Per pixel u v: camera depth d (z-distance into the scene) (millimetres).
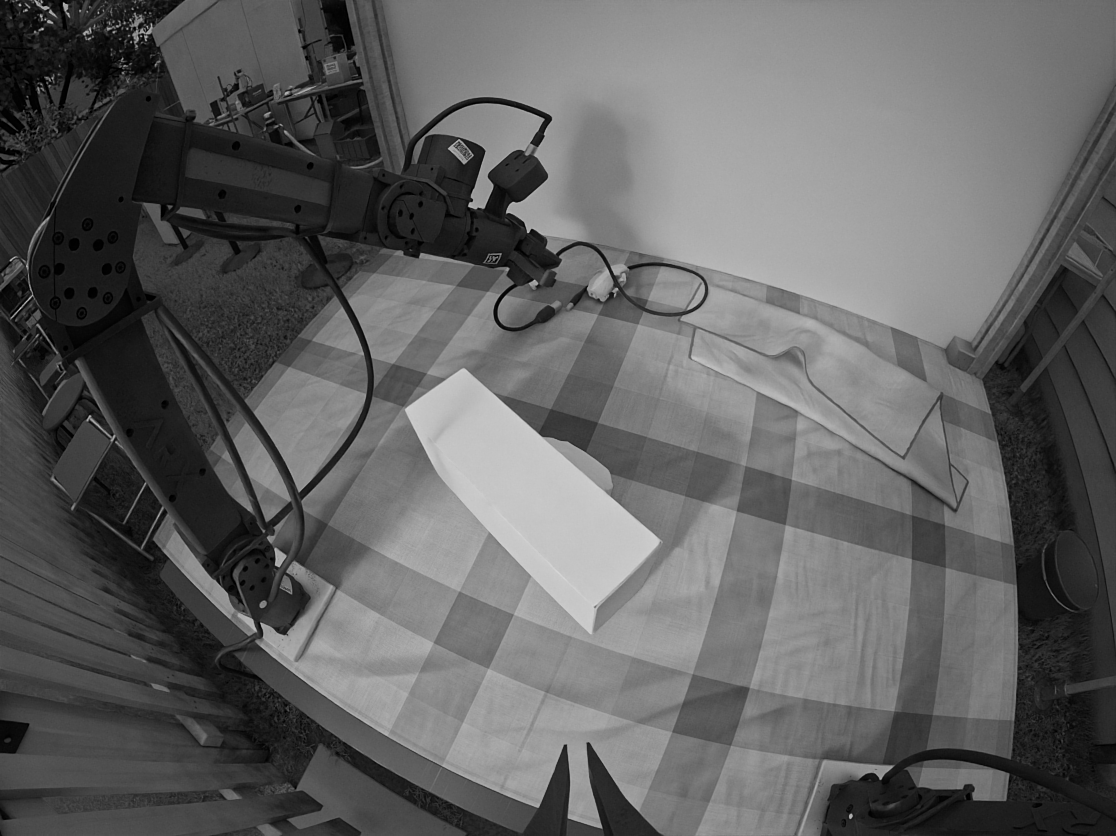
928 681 288
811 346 525
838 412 487
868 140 396
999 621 301
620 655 357
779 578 383
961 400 488
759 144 476
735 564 397
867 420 477
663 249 674
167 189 157
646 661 351
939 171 368
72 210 104
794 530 411
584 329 594
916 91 311
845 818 200
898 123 356
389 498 461
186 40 2729
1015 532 996
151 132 131
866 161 419
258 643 361
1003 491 394
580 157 598
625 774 291
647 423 500
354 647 365
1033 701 655
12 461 805
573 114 544
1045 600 725
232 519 278
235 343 1782
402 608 390
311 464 491
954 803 126
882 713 283
